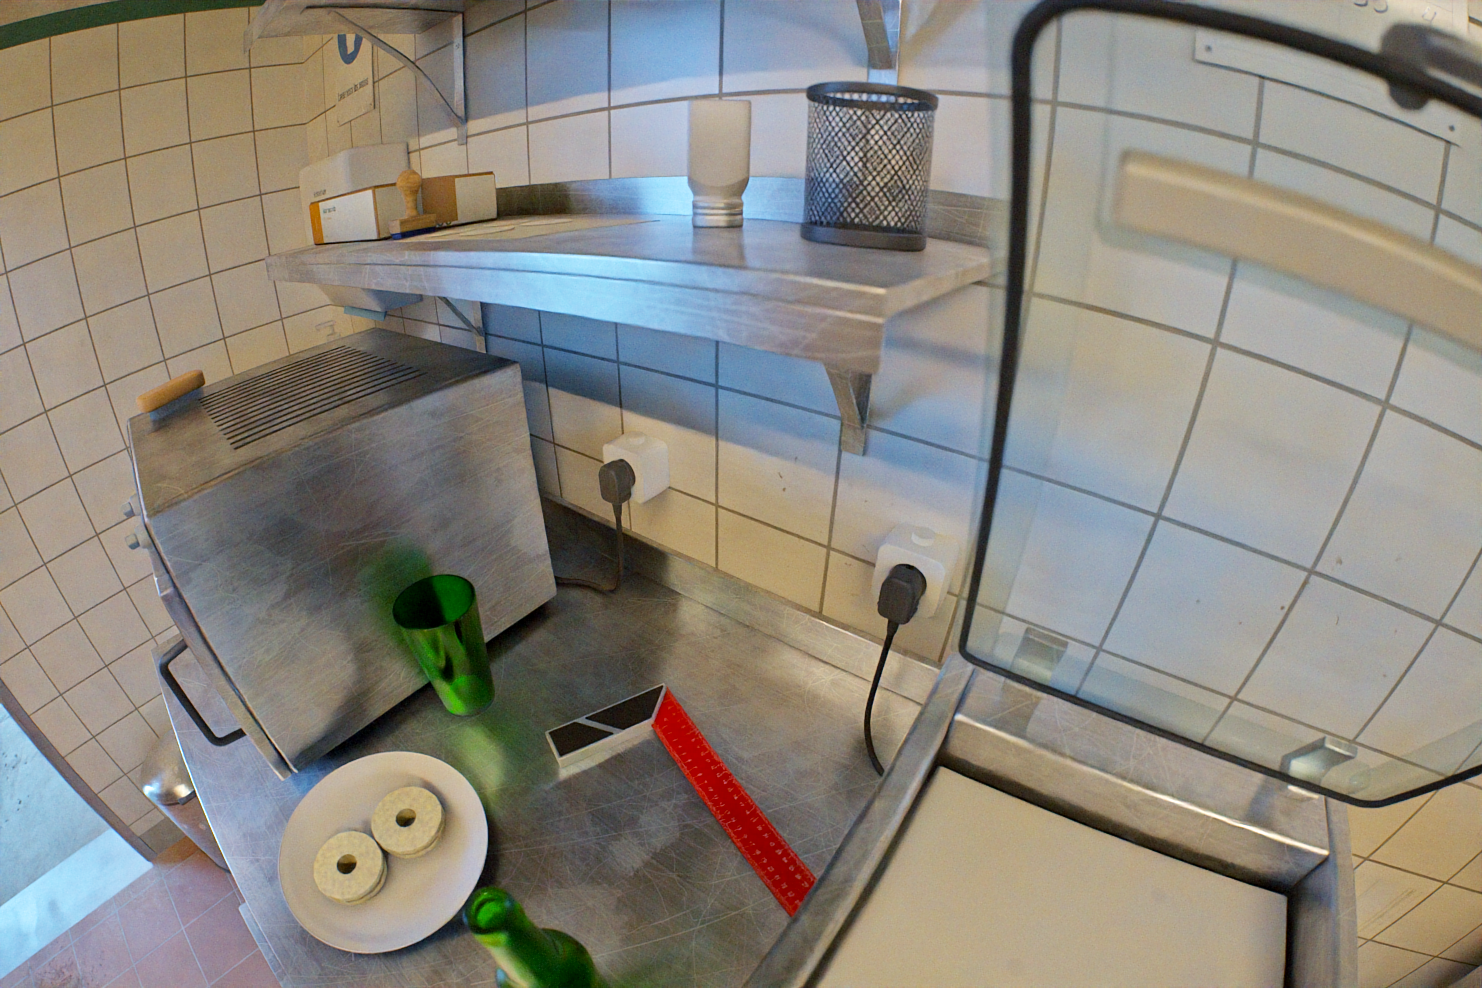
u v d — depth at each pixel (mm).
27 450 649
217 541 372
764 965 227
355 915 373
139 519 913
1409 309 70
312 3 421
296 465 421
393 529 525
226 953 846
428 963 358
